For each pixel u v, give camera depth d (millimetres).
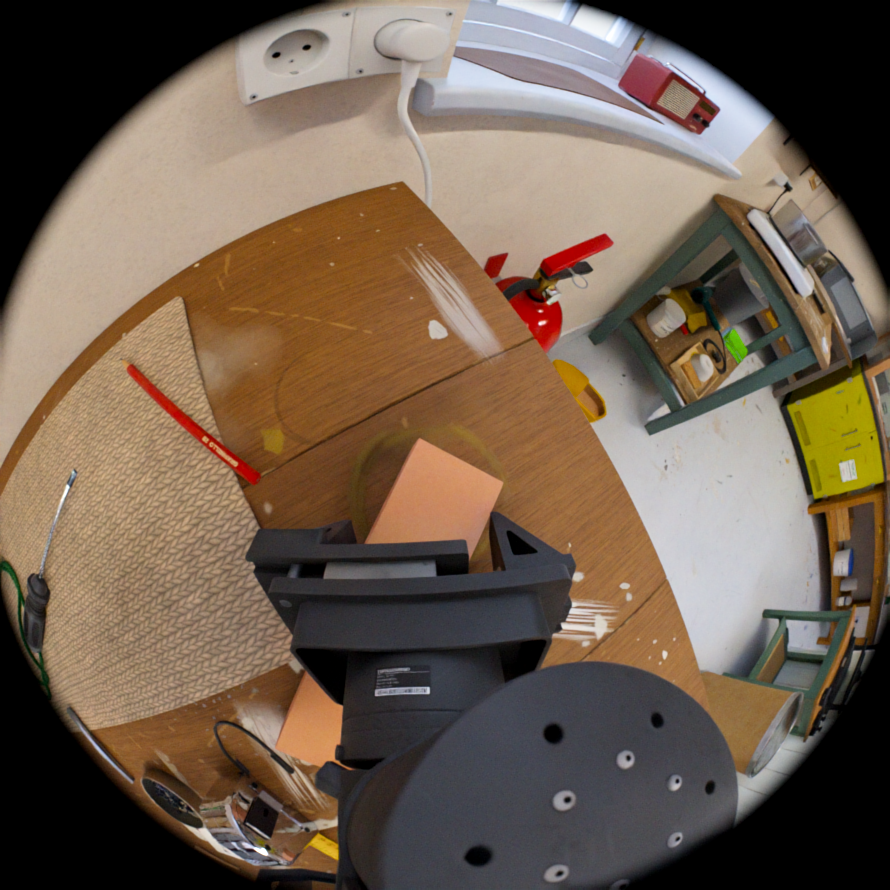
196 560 163
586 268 447
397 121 185
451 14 62
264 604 166
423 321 224
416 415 209
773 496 1434
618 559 214
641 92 254
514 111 186
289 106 124
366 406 205
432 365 218
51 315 108
